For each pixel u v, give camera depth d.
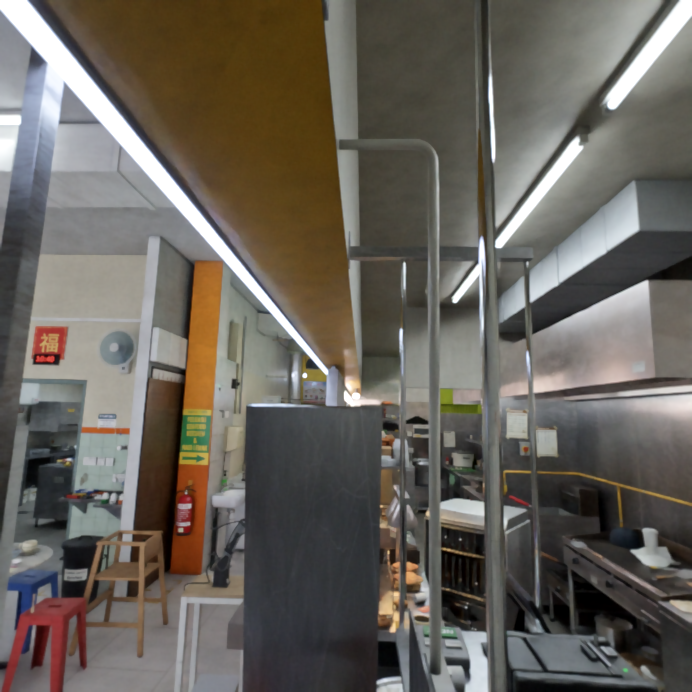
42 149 0.468
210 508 5.072
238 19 0.433
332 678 0.999
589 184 2.273
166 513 4.850
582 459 4.552
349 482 0.987
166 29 0.447
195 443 5.026
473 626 3.606
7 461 0.430
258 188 0.759
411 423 8.764
